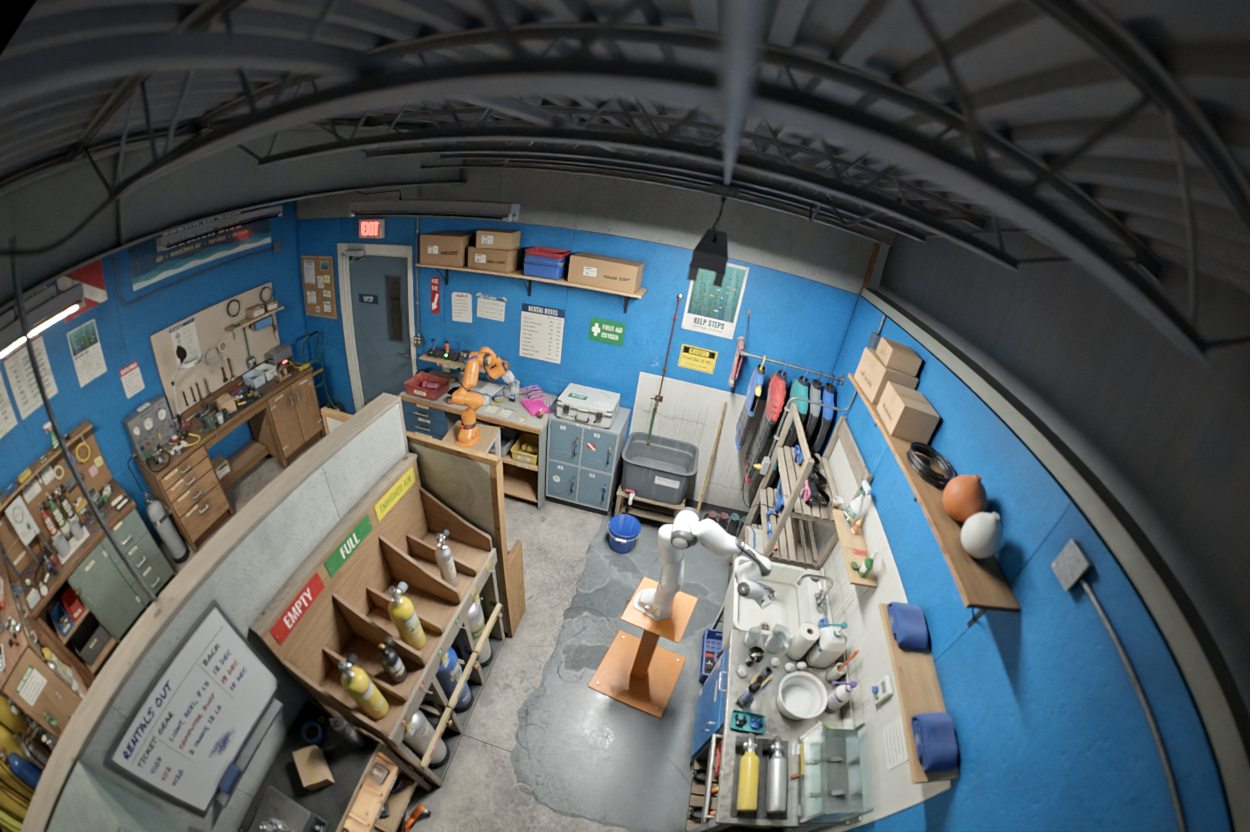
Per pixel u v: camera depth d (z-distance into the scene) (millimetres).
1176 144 153
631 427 3995
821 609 2364
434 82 281
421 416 3581
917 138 276
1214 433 432
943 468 1583
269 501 1114
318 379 4329
